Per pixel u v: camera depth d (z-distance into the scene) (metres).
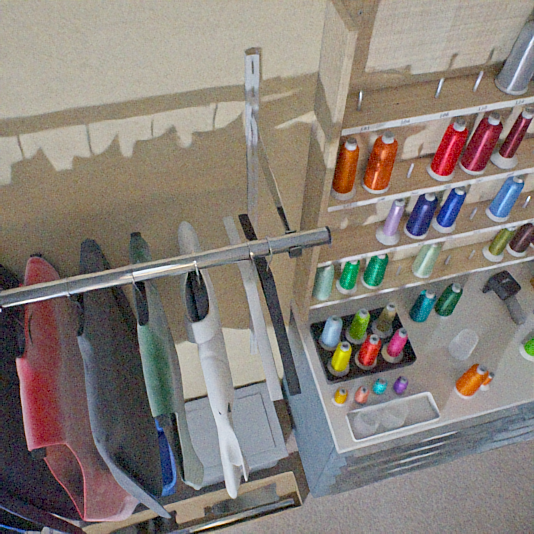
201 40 0.891
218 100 1.003
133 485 1.003
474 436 1.784
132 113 0.977
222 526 2.164
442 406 1.539
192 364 1.962
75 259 1.284
